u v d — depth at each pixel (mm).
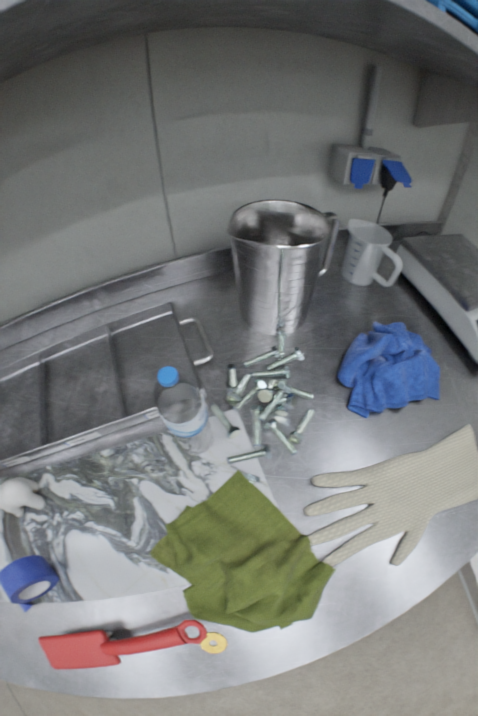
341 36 229
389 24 120
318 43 272
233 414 427
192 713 546
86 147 323
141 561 303
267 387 417
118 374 459
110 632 234
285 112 391
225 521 333
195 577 285
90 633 206
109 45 193
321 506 344
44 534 304
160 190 448
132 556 306
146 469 376
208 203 508
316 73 328
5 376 446
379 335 444
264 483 371
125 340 498
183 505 351
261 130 412
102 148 338
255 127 404
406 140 488
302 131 432
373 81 337
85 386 445
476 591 764
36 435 390
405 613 825
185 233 544
